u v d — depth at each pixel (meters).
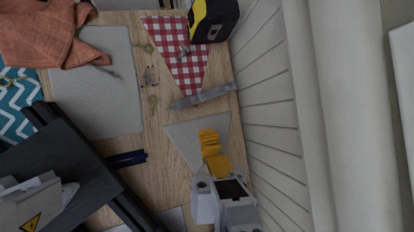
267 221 0.298
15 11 0.195
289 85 0.177
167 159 0.262
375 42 0.093
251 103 0.273
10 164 0.183
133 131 0.249
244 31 0.251
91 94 0.234
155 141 0.257
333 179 0.122
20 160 0.185
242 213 0.086
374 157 0.097
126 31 0.244
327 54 0.108
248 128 0.303
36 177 0.171
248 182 0.300
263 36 0.206
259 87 0.239
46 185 0.152
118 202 0.221
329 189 0.140
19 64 0.206
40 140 0.189
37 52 0.215
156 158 0.258
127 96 0.246
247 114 0.296
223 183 0.119
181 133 0.267
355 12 0.093
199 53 0.272
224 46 0.284
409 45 0.083
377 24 0.094
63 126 0.195
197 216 0.127
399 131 0.096
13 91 0.211
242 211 0.087
